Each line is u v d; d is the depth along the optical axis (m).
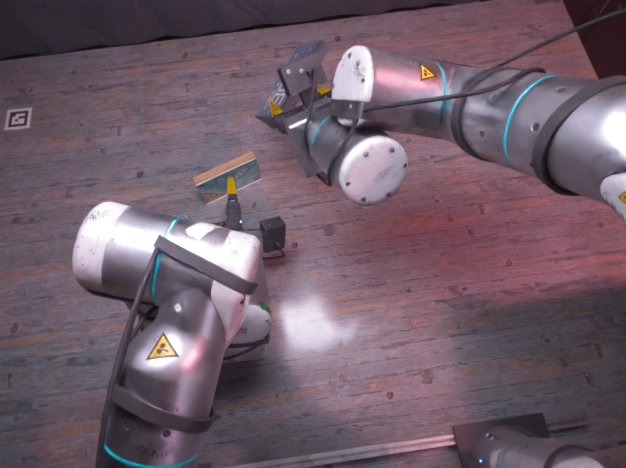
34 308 1.037
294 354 0.986
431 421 0.931
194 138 1.193
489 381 0.957
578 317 1.001
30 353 1.001
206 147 1.182
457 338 0.991
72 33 1.263
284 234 0.942
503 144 0.475
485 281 1.035
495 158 0.507
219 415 0.945
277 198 1.124
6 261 1.080
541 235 1.073
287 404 0.950
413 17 1.327
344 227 1.092
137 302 0.425
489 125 0.487
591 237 1.068
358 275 1.048
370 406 0.944
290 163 1.159
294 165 1.157
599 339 0.983
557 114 0.410
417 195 1.118
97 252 0.450
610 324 0.994
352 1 1.296
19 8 1.164
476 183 1.126
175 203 1.126
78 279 0.465
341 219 1.100
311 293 1.035
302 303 1.027
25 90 1.264
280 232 0.933
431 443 0.901
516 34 1.295
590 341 0.982
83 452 0.926
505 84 0.467
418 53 1.278
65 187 1.149
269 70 1.269
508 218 1.090
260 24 1.449
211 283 0.455
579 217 1.087
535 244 1.065
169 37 1.417
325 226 1.094
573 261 1.048
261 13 1.296
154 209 1.121
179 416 0.447
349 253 1.067
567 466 0.535
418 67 0.574
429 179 1.133
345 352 0.985
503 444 0.814
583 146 0.388
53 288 1.053
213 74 1.269
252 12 1.288
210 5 1.238
